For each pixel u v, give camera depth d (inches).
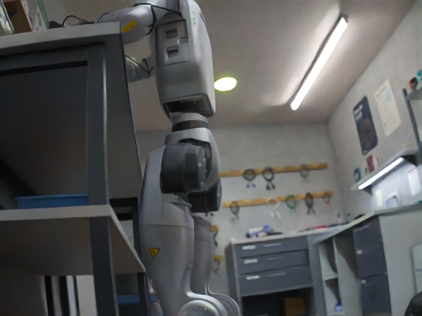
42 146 45.90
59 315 72.69
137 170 57.76
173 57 38.73
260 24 117.09
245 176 178.17
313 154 184.70
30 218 24.55
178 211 31.75
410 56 116.84
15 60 28.33
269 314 148.15
